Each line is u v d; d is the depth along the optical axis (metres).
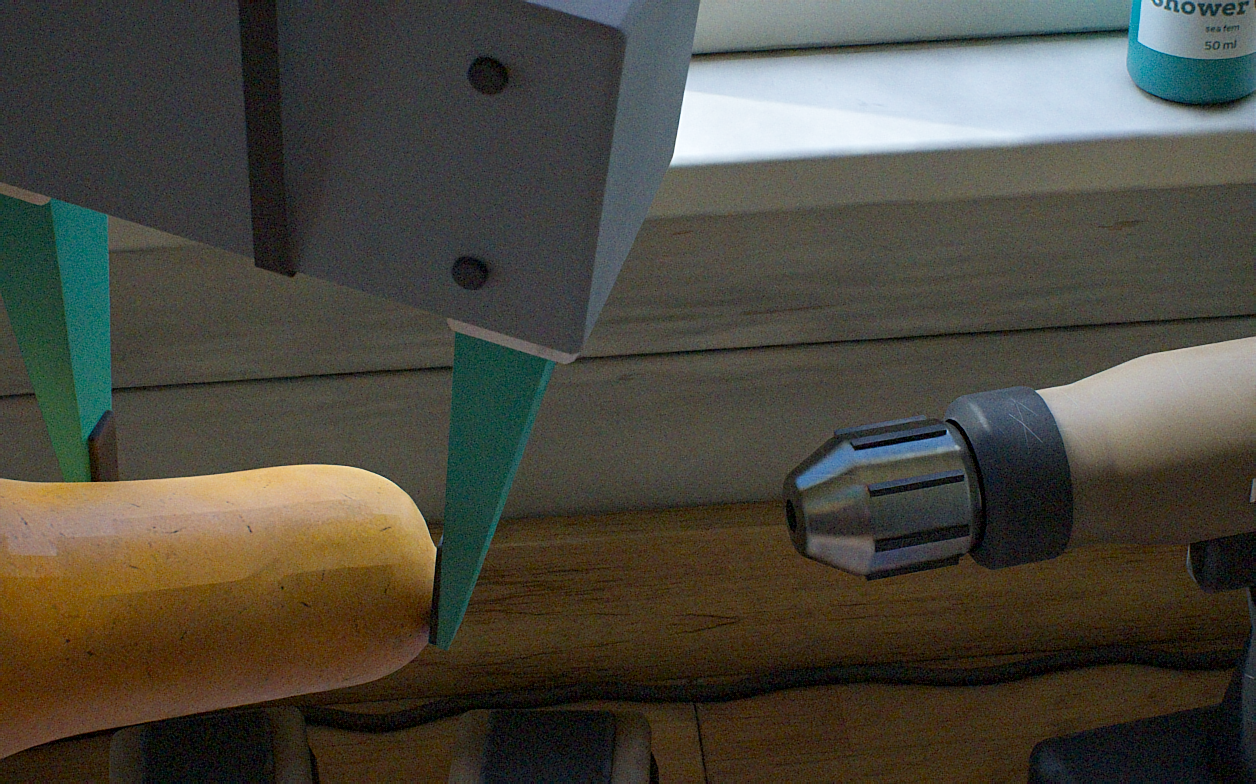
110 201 0.390
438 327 0.820
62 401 0.464
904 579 0.875
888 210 0.811
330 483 0.484
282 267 0.387
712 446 0.858
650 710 0.877
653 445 0.856
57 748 0.866
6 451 0.832
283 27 0.352
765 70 0.767
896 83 0.757
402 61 0.350
